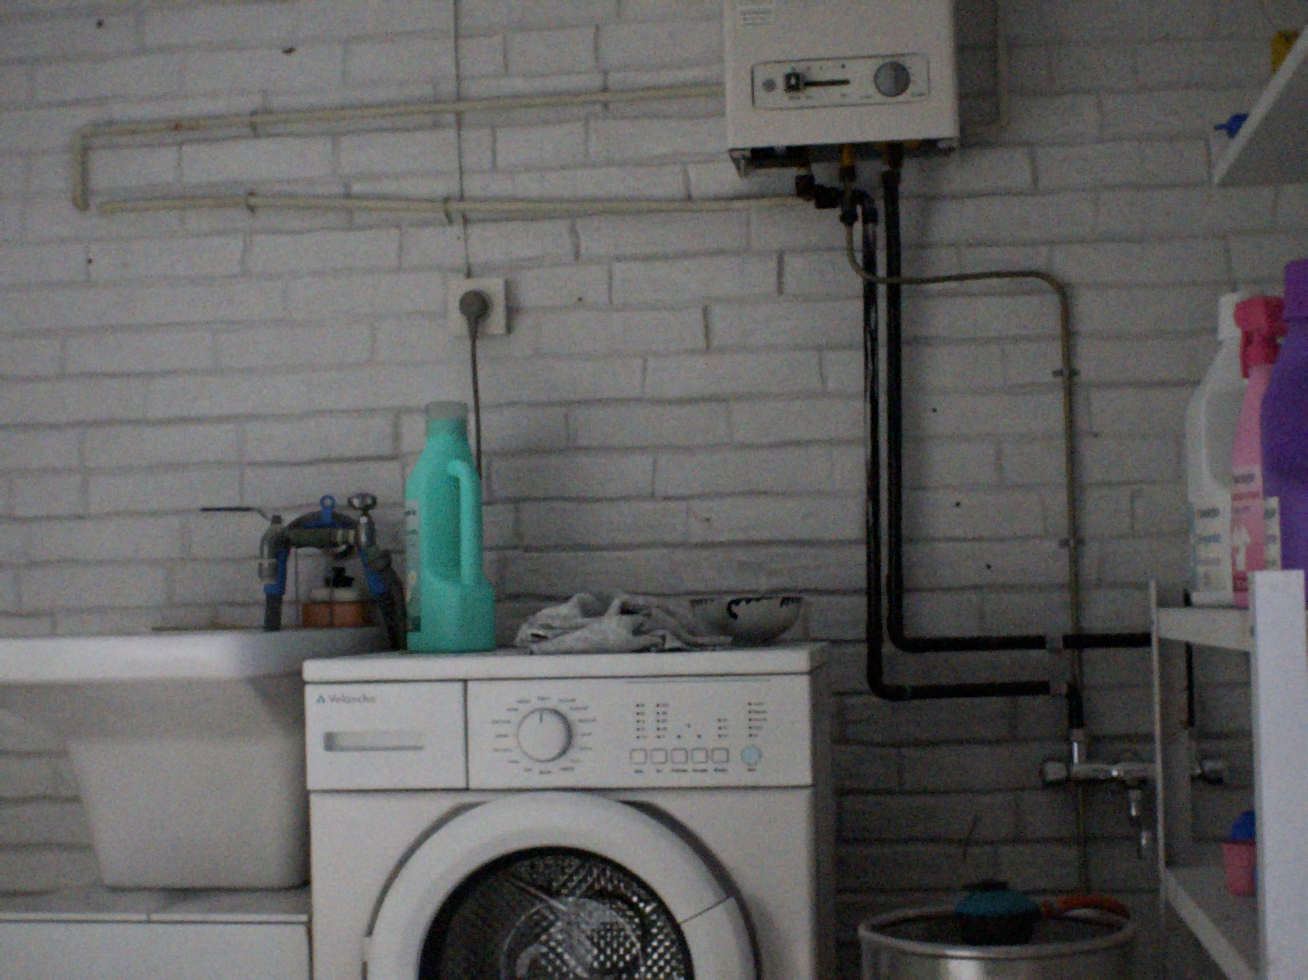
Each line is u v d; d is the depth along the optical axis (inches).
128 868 105.87
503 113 118.45
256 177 120.23
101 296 121.31
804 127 107.14
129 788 104.78
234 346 119.99
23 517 121.38
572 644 94.66
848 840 113.72
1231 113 112.55
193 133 120.84
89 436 121.00
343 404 118.74
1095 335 113.15
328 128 119.98
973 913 81.66
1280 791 58.02
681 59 117.08
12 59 122.99
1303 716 58.04
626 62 117.63
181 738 103.31
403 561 117.91
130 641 92.09
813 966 91.25
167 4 121.84
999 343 114.01
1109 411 112.78
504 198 118.07
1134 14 113.51
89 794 105.22
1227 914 72.58
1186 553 111.72
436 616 106.32
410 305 118.48
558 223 117.55
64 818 120.04
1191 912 76.47
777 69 107.60
